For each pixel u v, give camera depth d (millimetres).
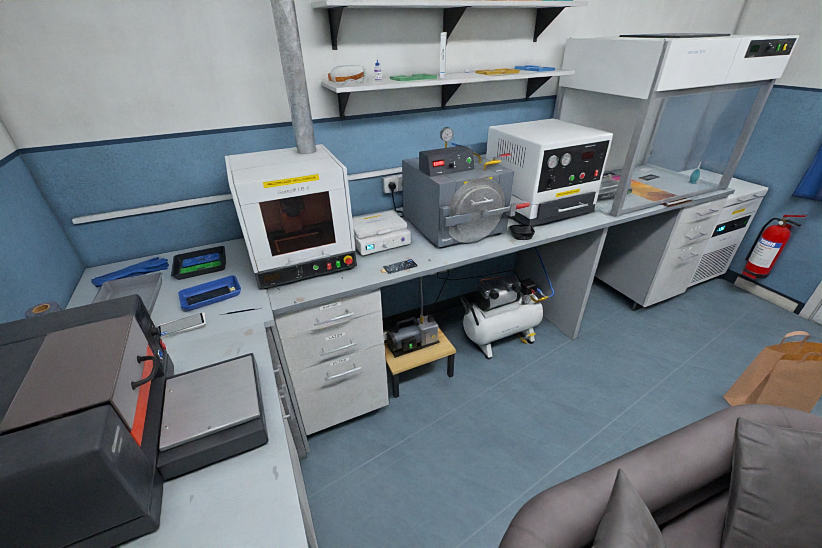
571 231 1995
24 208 1412
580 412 2121
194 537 819
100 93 1491
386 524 1659
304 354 1674
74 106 1479
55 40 1372
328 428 2062
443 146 2221
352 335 1736
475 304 2430
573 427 2043
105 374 806
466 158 1807
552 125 2109
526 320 2446
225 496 890
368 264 1750
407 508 1713
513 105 2281
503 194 1844
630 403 2166
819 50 2378
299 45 1444
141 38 1463
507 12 1996
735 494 1116
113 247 1770
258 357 1265
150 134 1620
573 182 1986
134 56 1480
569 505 1012
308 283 1628
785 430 1091
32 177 1520
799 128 2547
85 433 694
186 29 1505
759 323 2719
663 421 2065
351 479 1827
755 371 2003
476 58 2047
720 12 2596
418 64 1937
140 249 1821
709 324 2719
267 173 1423
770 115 2667
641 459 1122
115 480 716
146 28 1456
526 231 1910
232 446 945
